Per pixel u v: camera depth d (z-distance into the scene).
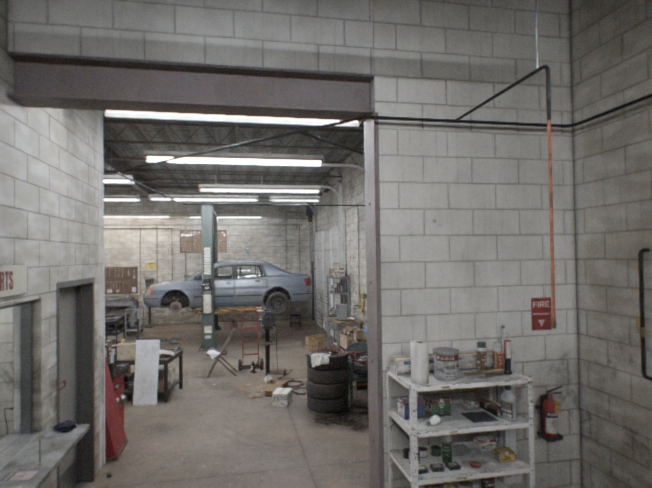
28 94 3.049
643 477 3.194
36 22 3.070
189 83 3.362
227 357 10.557
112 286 15.619
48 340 3.658
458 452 3.282
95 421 4.867
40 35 3.072
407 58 3.562
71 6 3.112
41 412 3.518
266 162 6.571
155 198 10.380
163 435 5.979
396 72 3.542
